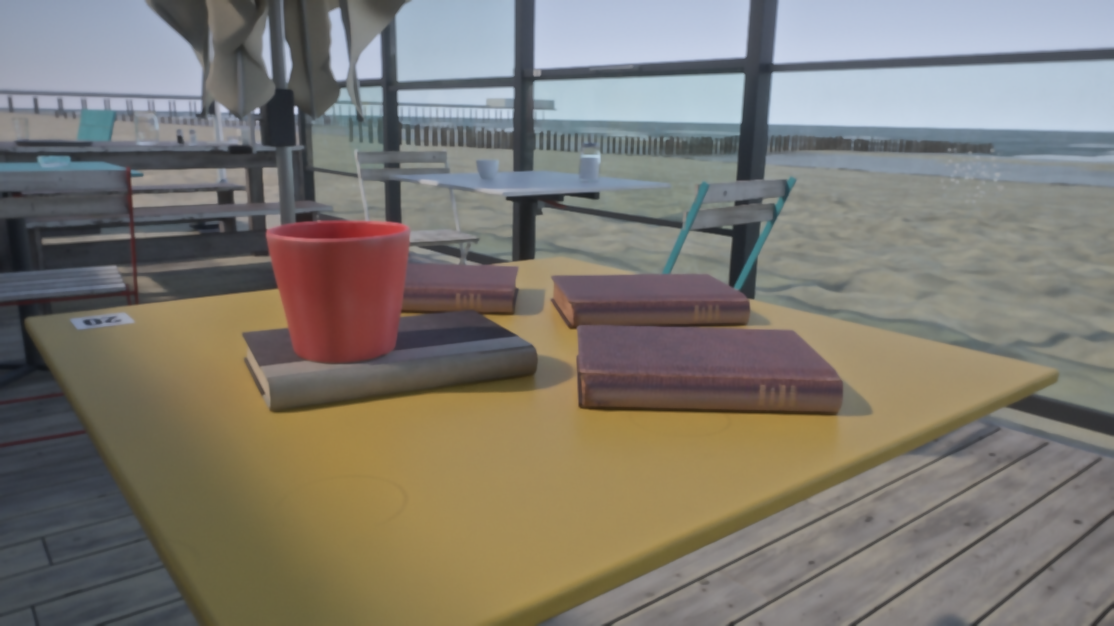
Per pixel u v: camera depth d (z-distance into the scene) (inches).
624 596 64.32
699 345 25.35
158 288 171.94
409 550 15.28
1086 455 94.16
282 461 19.06
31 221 140.95
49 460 86.92
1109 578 68.40
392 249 23.03
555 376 25.79
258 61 91.59
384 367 23.41
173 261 203.20
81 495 79.21
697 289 33.83
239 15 88.63
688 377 22.60
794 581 66.97
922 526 76.60
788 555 70.99
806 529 75.61
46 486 81.12
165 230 255.48
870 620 61.89
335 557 14.98
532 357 25.58
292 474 18.39
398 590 13.98
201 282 178.90
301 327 23.10
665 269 82.71
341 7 97.68
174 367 25.87
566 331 31.29
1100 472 89.59
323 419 21.74
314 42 108.95
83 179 80.99
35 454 88.35
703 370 22.98
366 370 23.16
